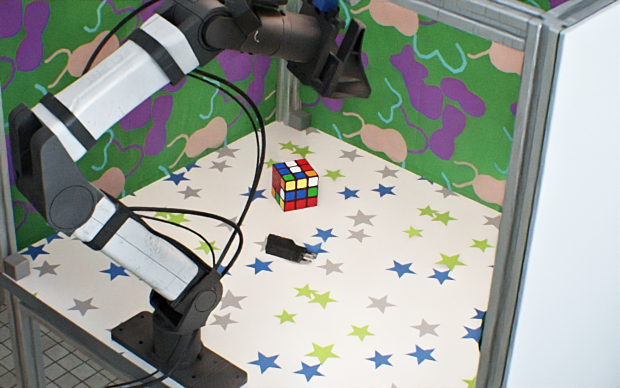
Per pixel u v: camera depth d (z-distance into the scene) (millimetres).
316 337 1641
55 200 1296
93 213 1351
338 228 1870
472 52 1837
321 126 2123
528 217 1039
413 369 1591
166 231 1843
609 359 1363
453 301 1722
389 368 1591
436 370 1591
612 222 1189
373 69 1988
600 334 1299
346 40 1429
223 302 1698
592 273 1201
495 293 1100
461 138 1920
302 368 1584
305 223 1878
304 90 2116
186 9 1329
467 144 1917
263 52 1403
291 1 2009
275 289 1729
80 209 1322
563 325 1193
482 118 1875
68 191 1301
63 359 2969
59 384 2888
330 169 2019
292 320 1670
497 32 984
